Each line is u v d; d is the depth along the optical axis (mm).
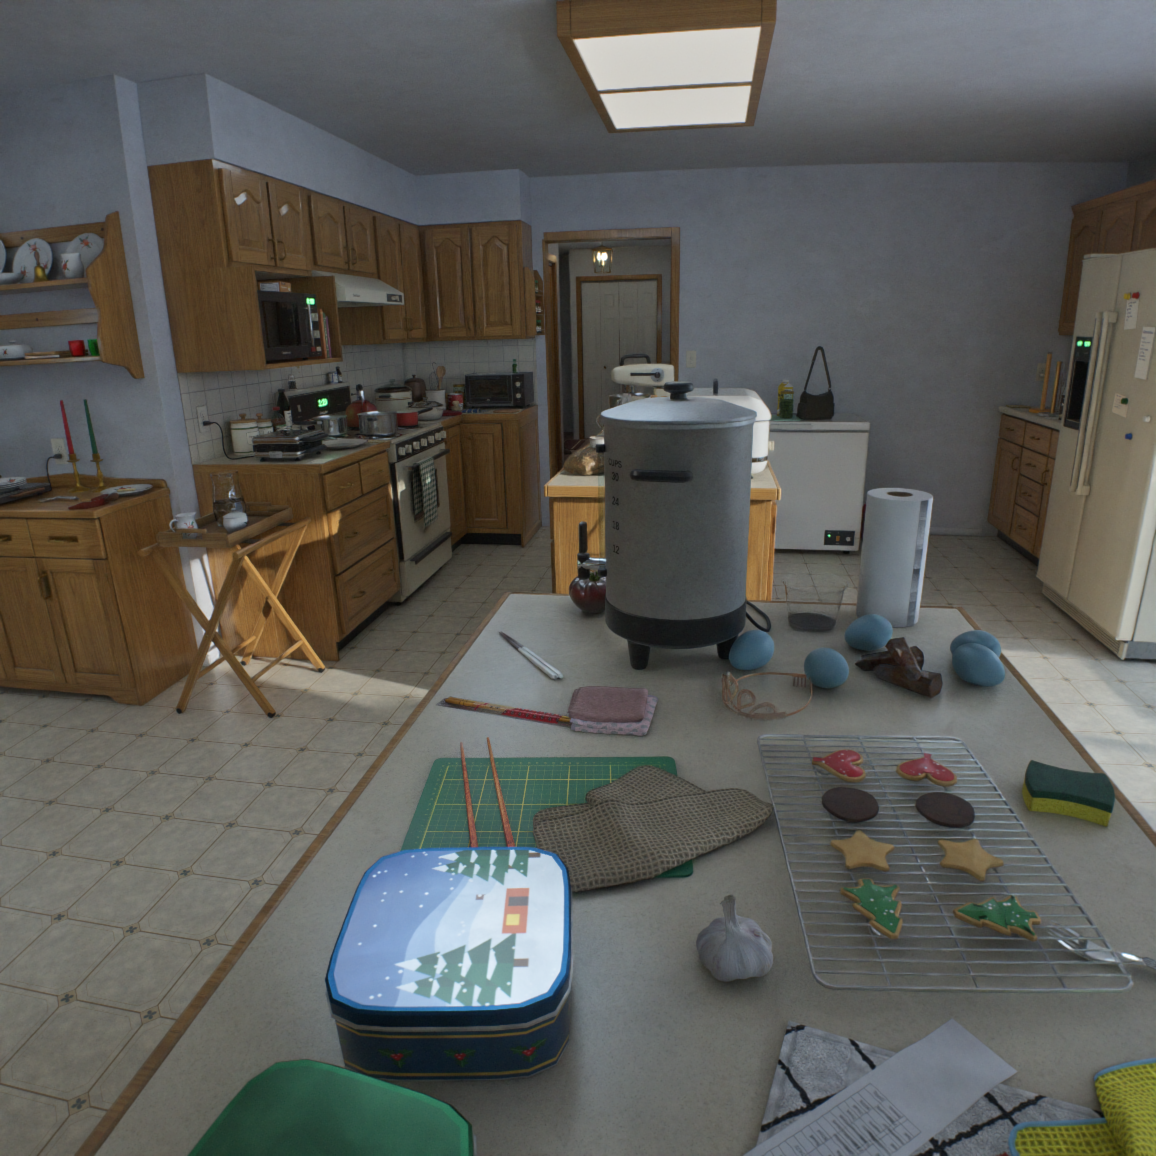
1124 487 3177
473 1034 517
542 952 561
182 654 3325
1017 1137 468
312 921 688
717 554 1103
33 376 3142
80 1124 1376
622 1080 532
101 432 3172
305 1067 473
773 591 4275
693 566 1098
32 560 2918
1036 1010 571
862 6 2325
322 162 3677
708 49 2471
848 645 1267
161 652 3189
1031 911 641
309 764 2642
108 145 2783
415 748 982
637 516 1098
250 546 2792
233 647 3549
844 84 3126
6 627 3055
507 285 4990
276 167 3282
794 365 5156
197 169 2880
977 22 2422
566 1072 539
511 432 4998
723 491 1077
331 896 720
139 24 2277
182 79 2780
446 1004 516
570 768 925
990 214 4670
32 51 2404
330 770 2604
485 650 1281
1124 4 2212
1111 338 3291
